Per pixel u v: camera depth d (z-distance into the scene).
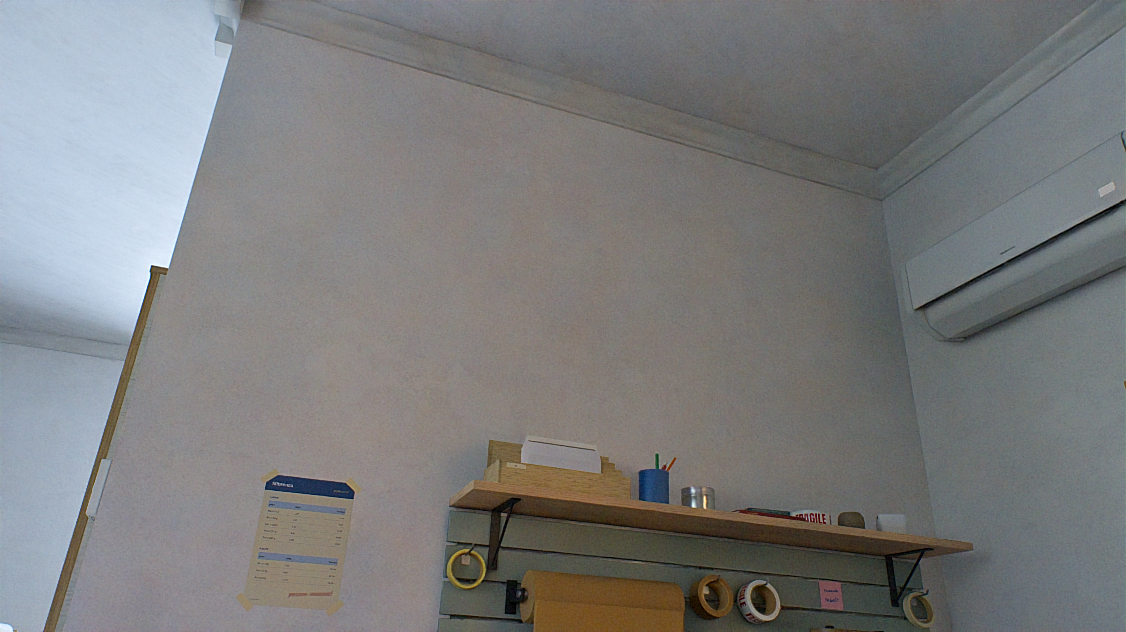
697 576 2.157
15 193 3.463
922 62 2.529
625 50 2.533
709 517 2.002
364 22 2.446
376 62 2.483
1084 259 2.087
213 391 1.920
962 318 2.434
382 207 2.287
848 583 2.354
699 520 2.039
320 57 2.414
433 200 2.359
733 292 2.639
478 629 1.897
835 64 2.552
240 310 2.021
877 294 2.882
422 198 2.348
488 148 2.508
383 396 2.067
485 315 2.269
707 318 2.556
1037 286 2.219
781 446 2.462
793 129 2.853
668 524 2.107
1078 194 2.061
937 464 2.593
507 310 2.302
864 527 2.234
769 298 2.686
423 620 1.887
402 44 2.506
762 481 2.386
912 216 2.919
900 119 2.782
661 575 2.120
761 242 2.776
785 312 2.687
